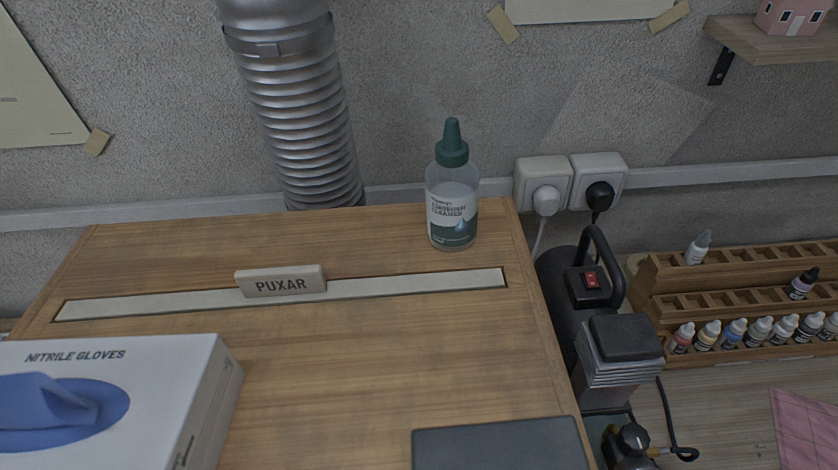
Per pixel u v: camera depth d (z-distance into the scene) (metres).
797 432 0.604
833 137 0.698
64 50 0.514
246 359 0.331
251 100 0.429
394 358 0.328
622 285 0.427
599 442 0.493
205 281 0.387
